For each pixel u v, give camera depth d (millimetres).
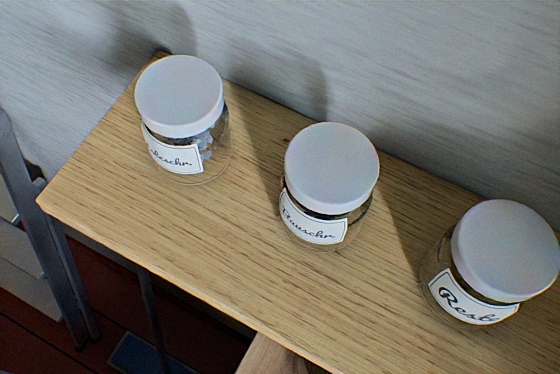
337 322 376
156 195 419
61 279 1374
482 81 327
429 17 307
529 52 293
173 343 1743
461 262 312
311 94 428
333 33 358
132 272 1768
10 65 725
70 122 798
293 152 339
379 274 393
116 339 1747
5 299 1801
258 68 435
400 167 434
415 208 417
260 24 388
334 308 381
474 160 393
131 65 545
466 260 308
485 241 313
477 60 315
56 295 1398
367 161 337
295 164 335
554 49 283
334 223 348
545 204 394
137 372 1677
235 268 393
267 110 458
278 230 407
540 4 266
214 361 1719
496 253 310
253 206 416
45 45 612
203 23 422
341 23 346
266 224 409
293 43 387
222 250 399
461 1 288
